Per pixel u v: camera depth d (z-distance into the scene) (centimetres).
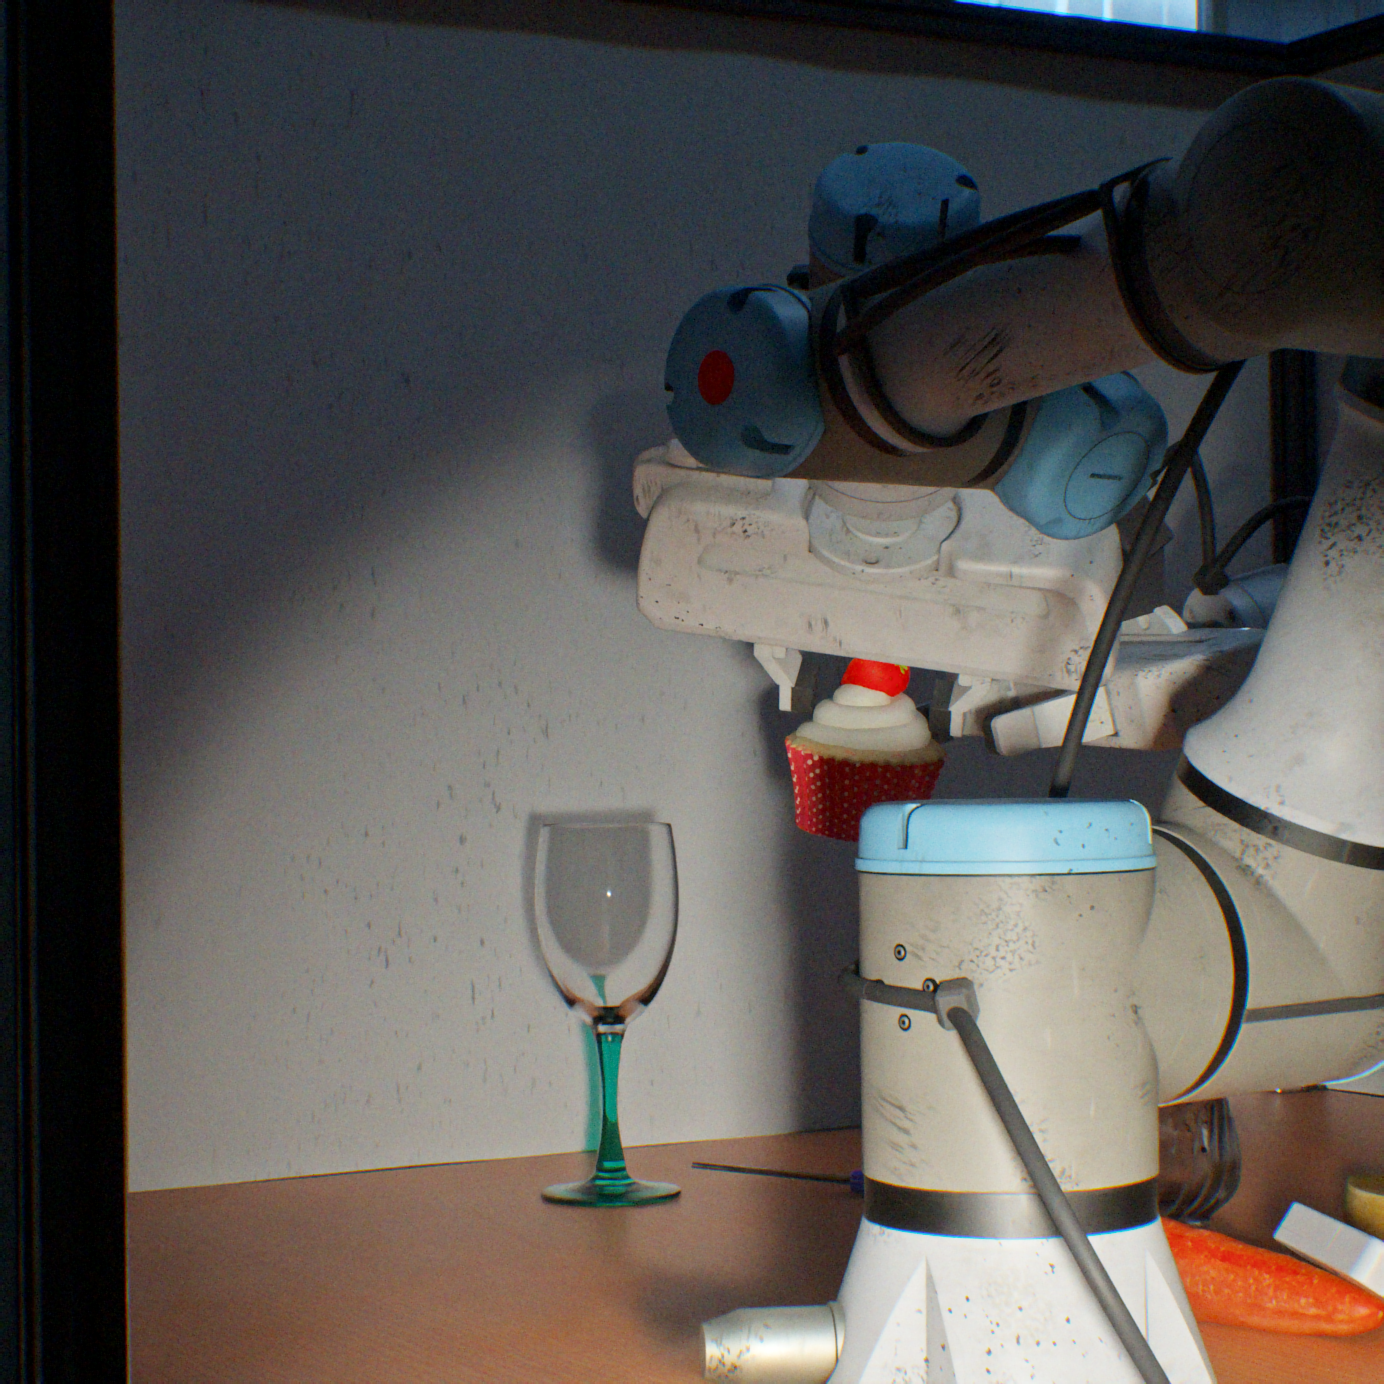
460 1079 168.4
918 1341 88.7
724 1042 176.2
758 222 178.3
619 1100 173.2
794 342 97.8
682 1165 165.7
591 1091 172.2
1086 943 88.5
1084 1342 87.2
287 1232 145.2
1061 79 189.6
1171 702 124.4
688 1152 170.8
